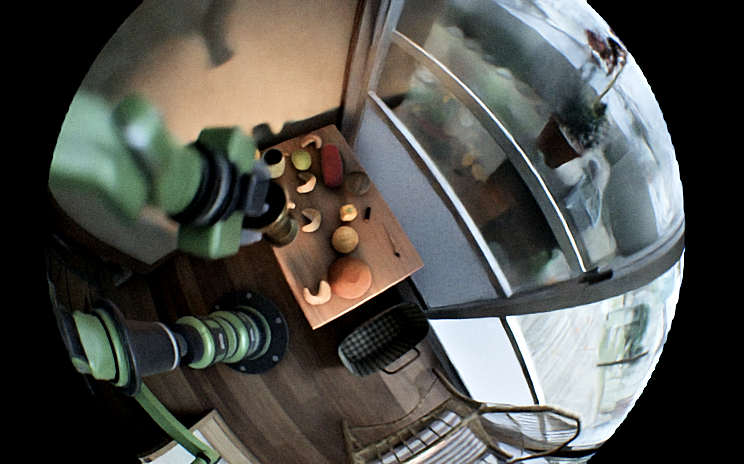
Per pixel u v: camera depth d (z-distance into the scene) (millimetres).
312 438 888
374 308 1180
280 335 1018
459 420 689
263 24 382
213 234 167
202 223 157
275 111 713
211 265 1098
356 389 1029
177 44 270
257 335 882
